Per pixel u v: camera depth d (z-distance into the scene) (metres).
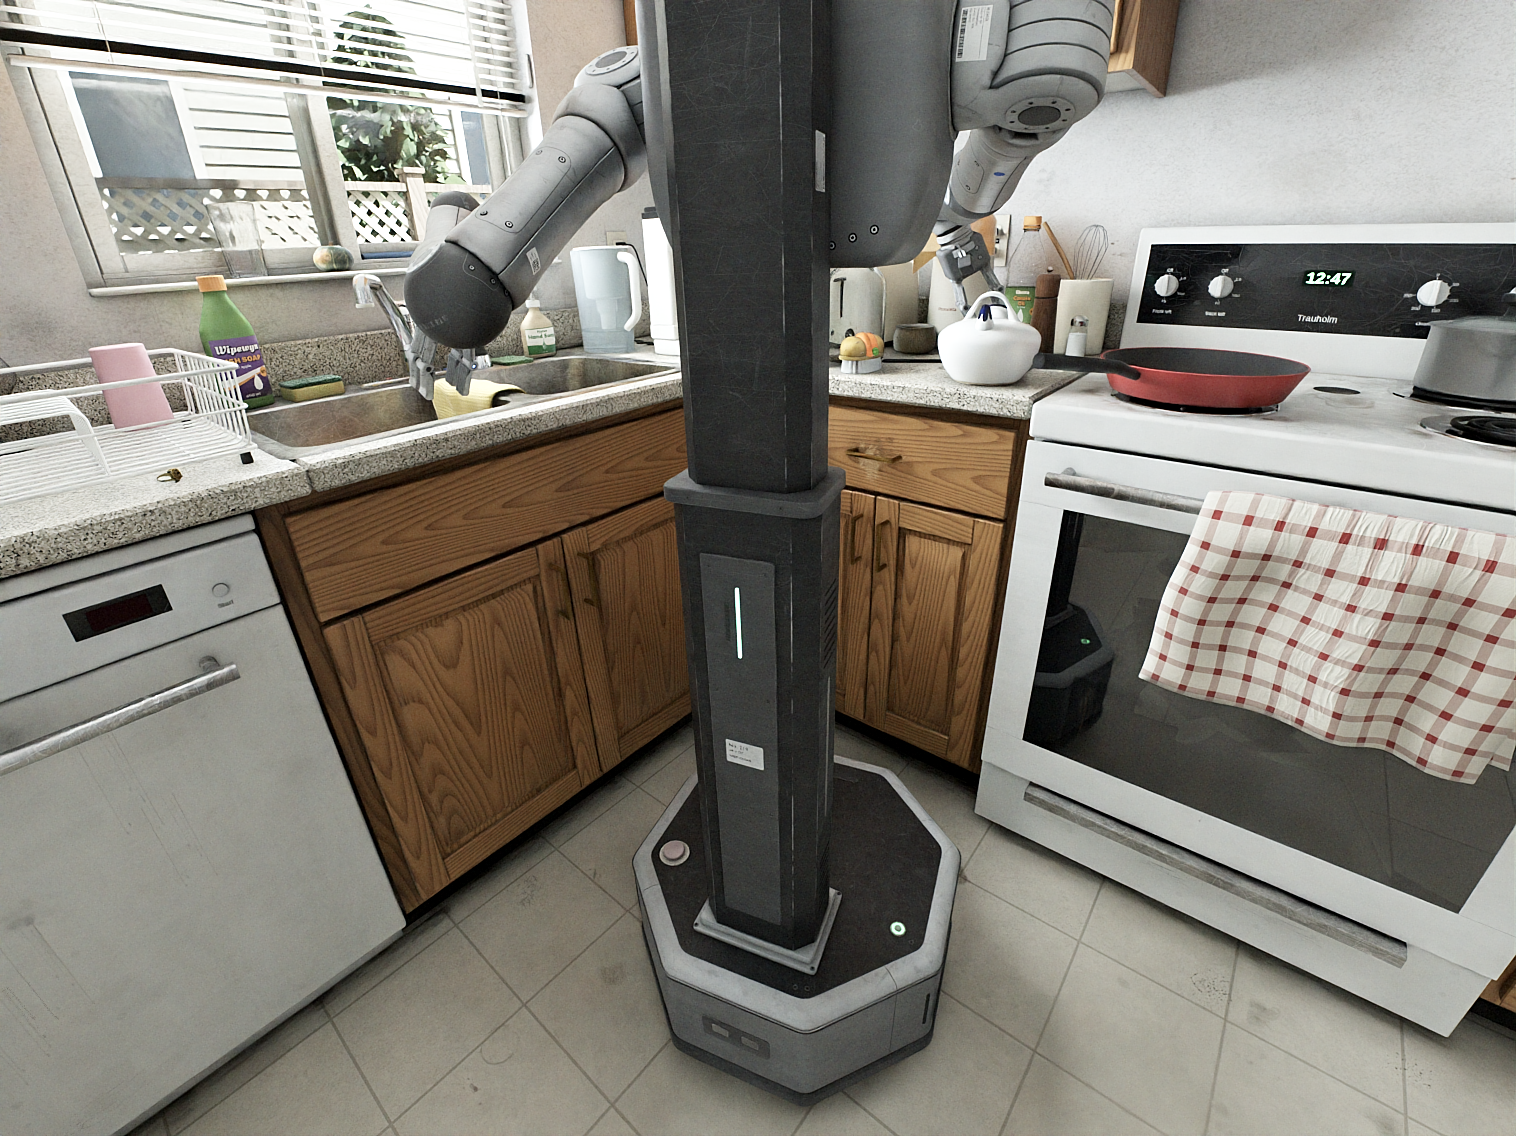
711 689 0.724
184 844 0.802
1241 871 1.014
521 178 0.630
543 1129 0.902
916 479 1.217
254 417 1.123
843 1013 0.811
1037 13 0.534
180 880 0.807
